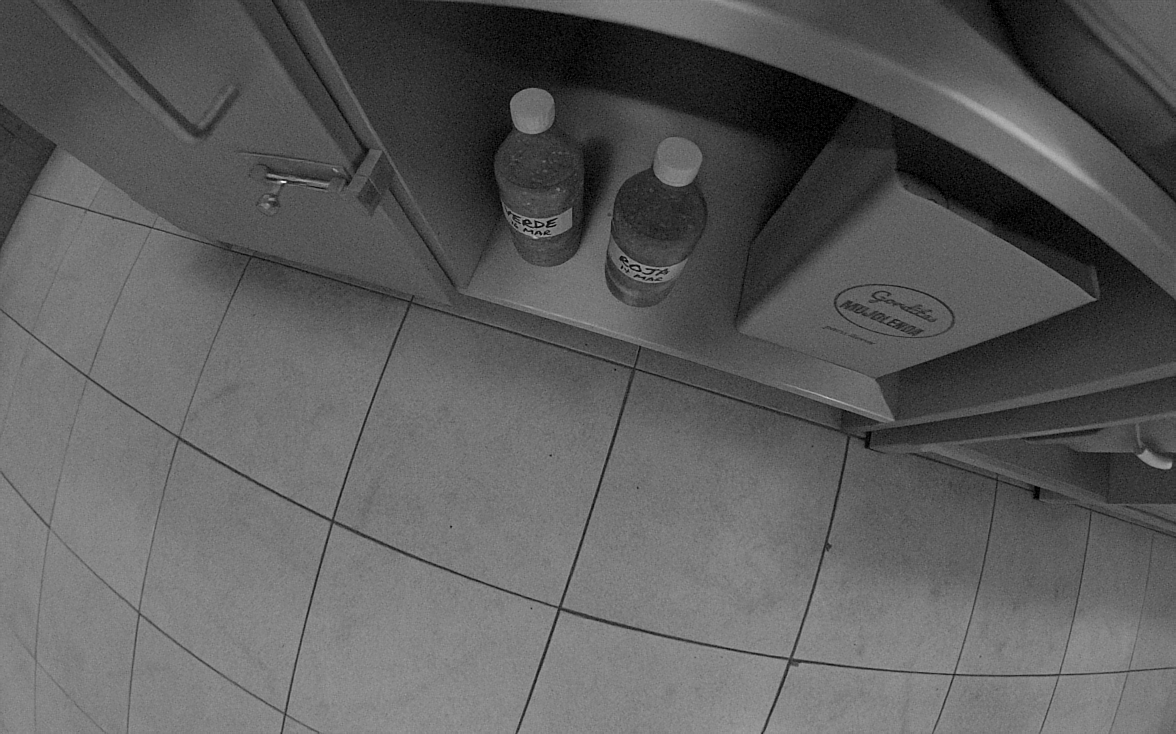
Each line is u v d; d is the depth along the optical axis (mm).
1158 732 347
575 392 557
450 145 314
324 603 491
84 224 644
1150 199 95
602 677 473
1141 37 57
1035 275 189
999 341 295
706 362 449
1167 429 236
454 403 554
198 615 477
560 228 386
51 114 214
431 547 512
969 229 188
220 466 531
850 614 485
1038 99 103
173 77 162
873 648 471
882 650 469
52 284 611
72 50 136
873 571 497
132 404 551
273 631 478
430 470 535
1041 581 476
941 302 261
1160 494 294
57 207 663
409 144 259
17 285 615
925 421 391
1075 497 401
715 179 495
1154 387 160
